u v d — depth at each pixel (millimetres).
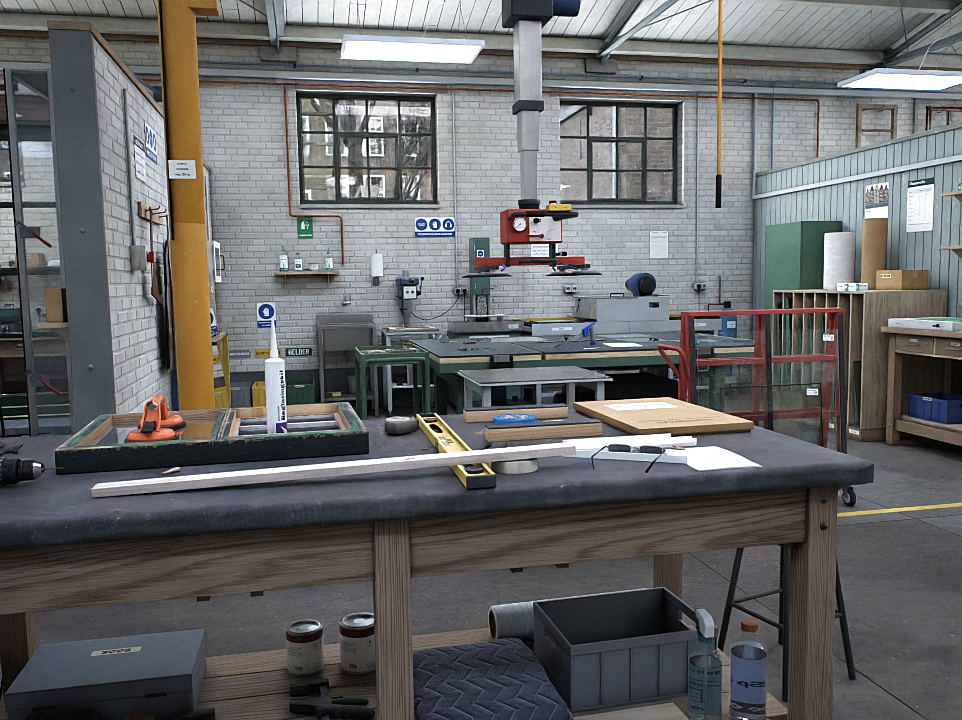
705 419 2181
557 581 3587
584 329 5628
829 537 1823
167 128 3896
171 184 3938
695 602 3329
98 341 3676
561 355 5176
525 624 2410
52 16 7489
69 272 3625
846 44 9028
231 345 8229
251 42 7966
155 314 4888
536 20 4229
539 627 2256
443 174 8507
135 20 7633
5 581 1490
